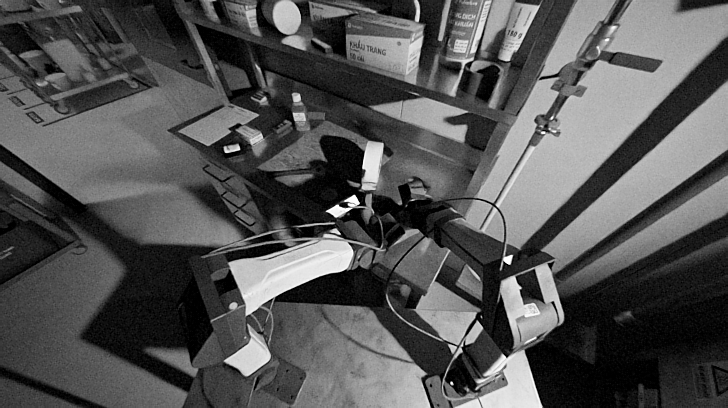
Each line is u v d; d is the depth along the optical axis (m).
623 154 0.712
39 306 1.478
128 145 2.468
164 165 2.293
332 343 0.668
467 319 0.716
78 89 2.756
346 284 1.404
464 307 1.531
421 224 0.539
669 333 0.998
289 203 0.876
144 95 3.110
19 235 1.407
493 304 0.344
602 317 1.141
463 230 0.440
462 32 0.615
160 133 2.608
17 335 1.377
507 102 0.529
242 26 0.881
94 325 1.419
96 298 1.515
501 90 0.608
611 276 0.982
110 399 1.210
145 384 1.251
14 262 1.442
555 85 0.604
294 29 0.827
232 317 0.296
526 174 0.912
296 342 0.668
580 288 1.106
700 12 0.496
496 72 0.590
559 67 0.670
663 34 0.539
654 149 0.667
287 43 0.782
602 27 0.497
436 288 1.604
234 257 1.712
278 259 0.363
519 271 0.324
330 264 0.413
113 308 1.480
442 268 1.644
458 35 0.622
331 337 0.678
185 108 1.961
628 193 0.767
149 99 3.050
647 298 0.955
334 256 0.406
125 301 1.508
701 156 0.625
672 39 0.536
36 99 2.990
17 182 1.594
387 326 0.699
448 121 0.953
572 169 0.813
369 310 0.726
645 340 1.087
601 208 0.840
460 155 1.000
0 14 2.229
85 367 1.291
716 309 0.838
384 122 1.114
